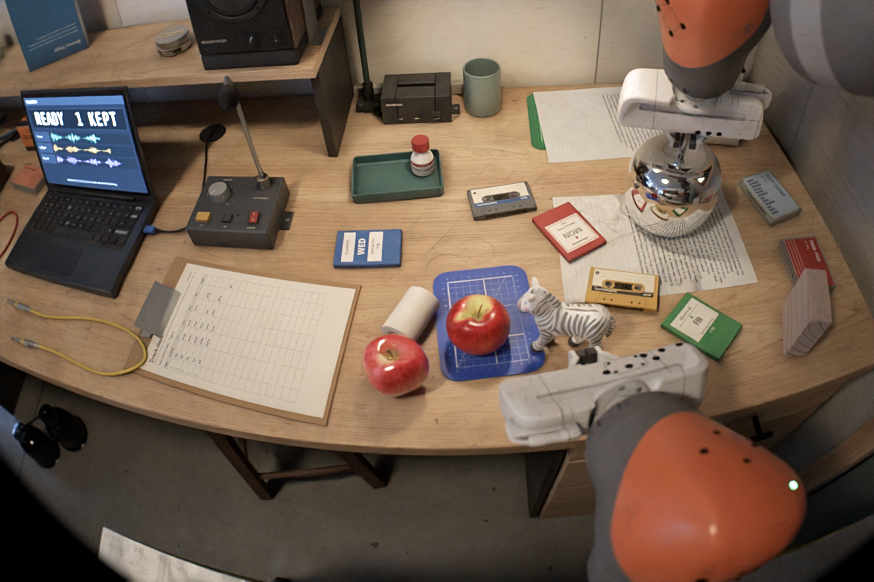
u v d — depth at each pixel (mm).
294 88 1147
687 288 709
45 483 828
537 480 842
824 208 837
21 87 841
